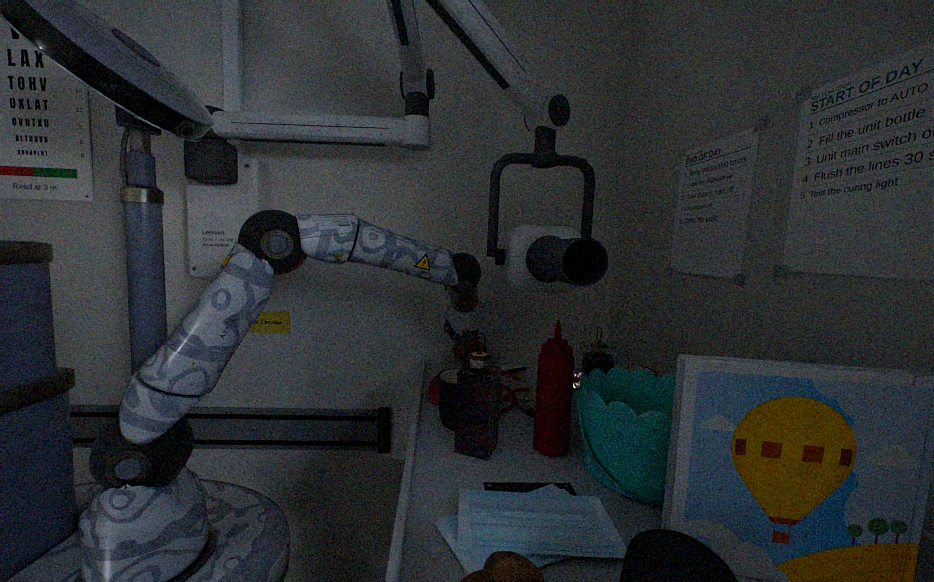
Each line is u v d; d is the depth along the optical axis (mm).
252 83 970
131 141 627
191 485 567
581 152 1027
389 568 357
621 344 1007
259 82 970
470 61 990
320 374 1056
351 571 1121
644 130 926
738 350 616
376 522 1109
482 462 565
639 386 632
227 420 1044
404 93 842
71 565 535
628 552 297
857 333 443
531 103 667
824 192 484
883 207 419
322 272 1027
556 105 680
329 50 971
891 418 342
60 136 956
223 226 921
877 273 423
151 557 493
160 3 941
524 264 670
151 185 644
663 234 833
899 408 341
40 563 537
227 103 948
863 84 443
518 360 1079
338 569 1119
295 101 979
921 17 392
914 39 398
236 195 915
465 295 727
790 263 528
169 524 504
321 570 1116
